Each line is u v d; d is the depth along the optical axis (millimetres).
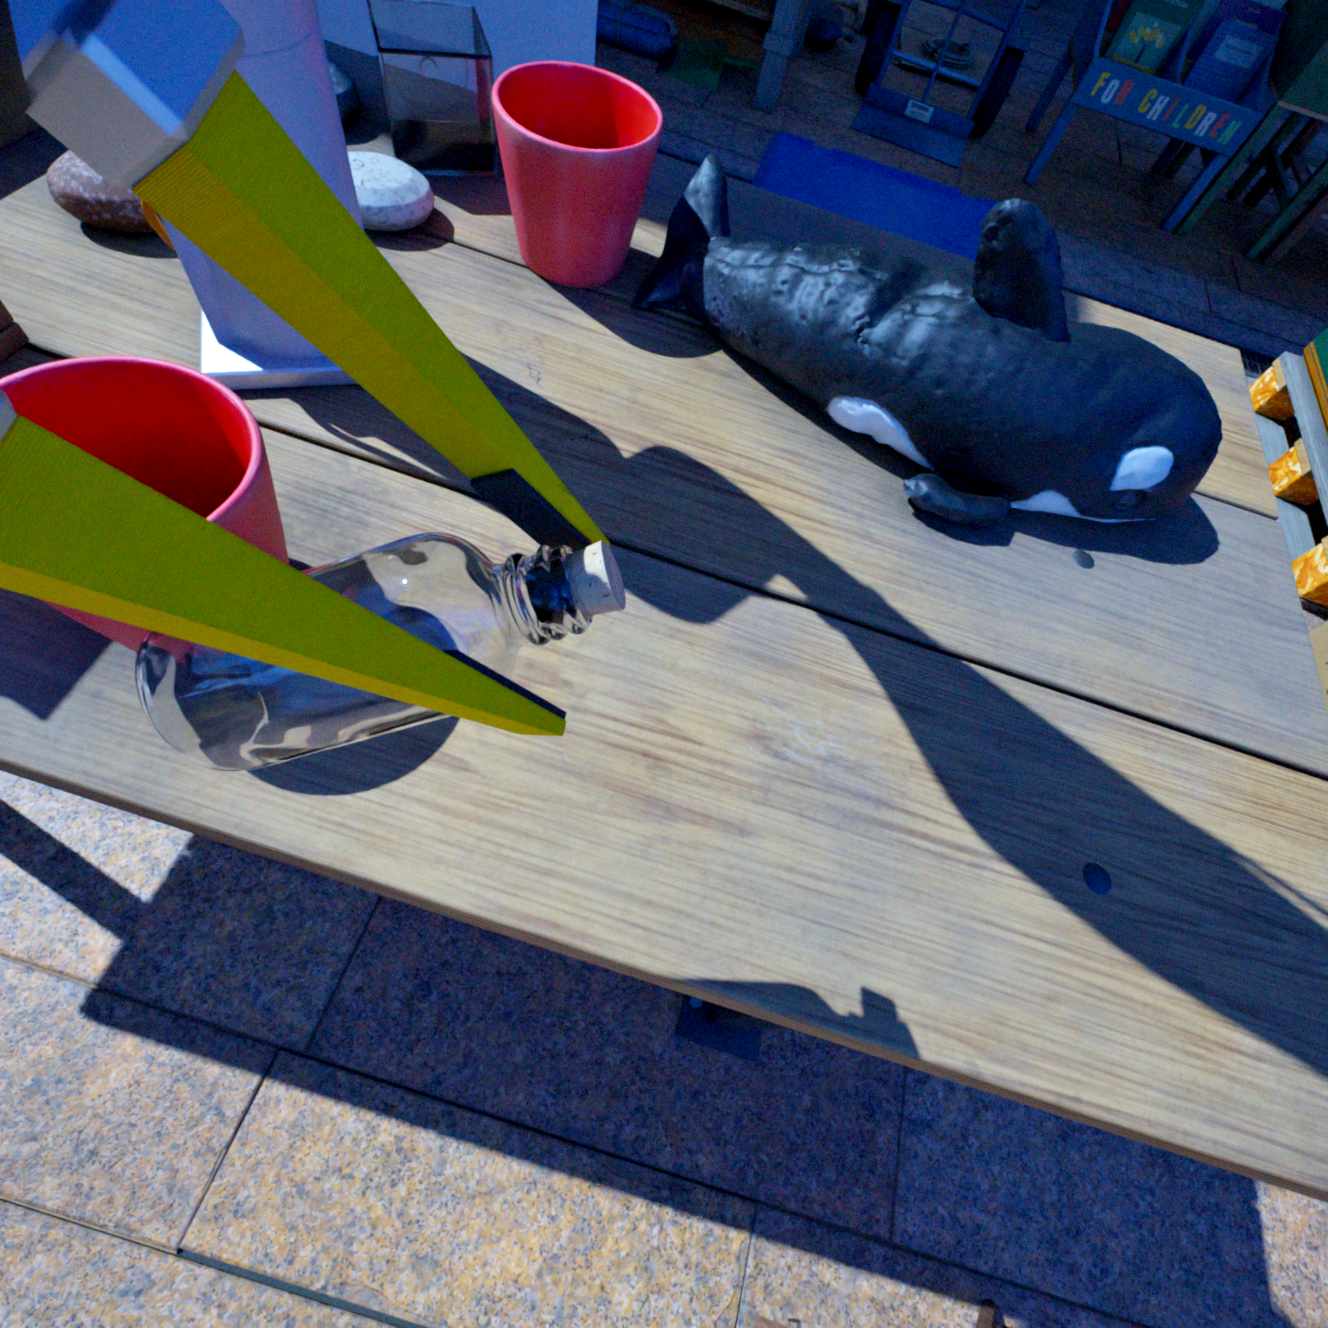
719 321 469
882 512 439
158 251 442
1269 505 510
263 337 388
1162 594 446
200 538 82
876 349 411
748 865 316
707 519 412
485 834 303
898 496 448
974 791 354
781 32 2147
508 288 482
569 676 347
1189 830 364
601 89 460
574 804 316
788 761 345
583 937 290
